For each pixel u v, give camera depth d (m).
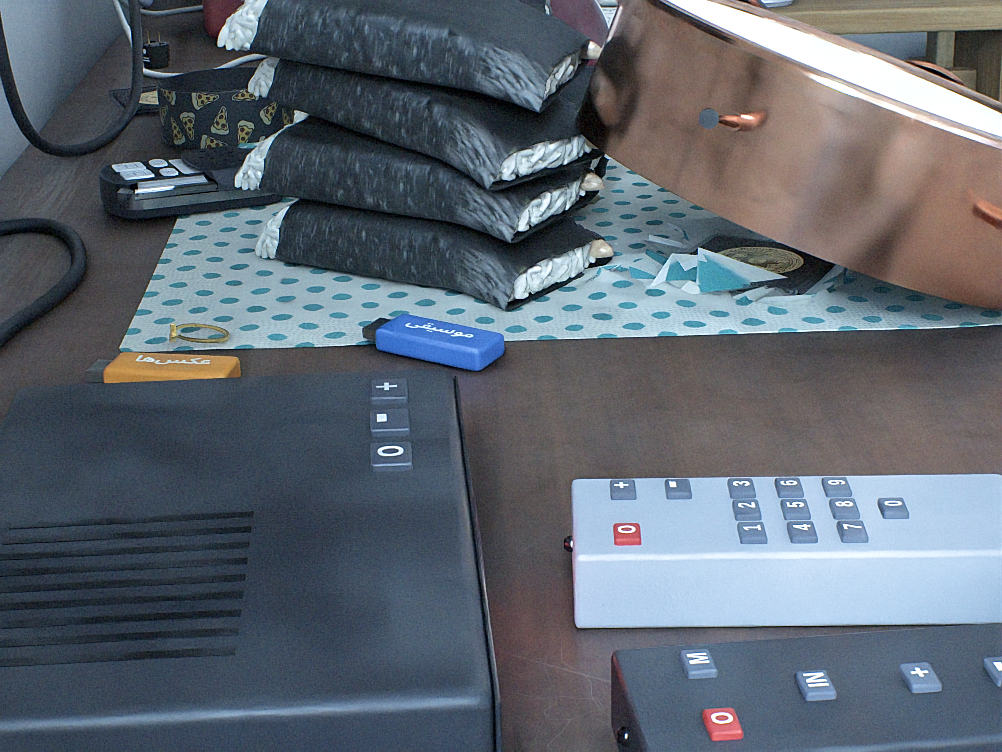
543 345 0.644
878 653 0.402
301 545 0.421
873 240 0.597
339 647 0.377
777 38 0.678
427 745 0.362
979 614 0.452
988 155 0.591
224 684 0.364
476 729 0.362
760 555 0.448
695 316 0.666
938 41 3.153
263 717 0.358
